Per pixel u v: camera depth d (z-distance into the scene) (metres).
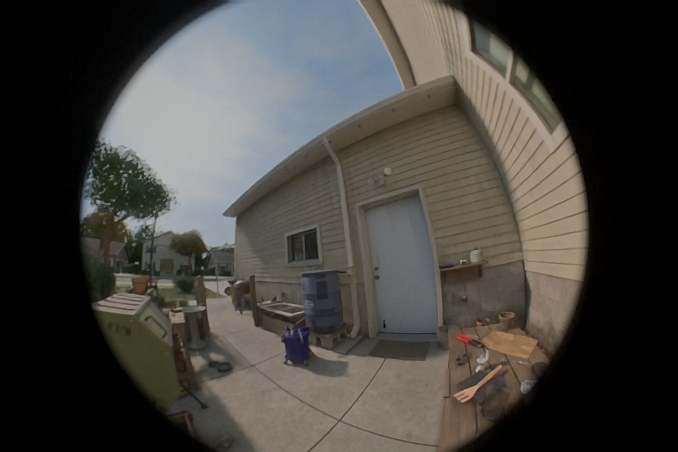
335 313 1.948
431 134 1.847
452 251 1.592
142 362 0.211
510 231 1.176
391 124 2.221
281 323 2.267
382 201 2.270
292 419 0.623
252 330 2.392
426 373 0.962
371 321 2.033
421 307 1.832
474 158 1.478
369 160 2.441
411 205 2.121
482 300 1.272
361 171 2.504
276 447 0.361
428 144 1.879
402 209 2.196
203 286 2.114
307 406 0.773
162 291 4.905
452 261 1.575
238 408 0.633
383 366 1.247
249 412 0.621
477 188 1.459
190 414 0.326
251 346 1.776
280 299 3.323
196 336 1.455
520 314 0.926
